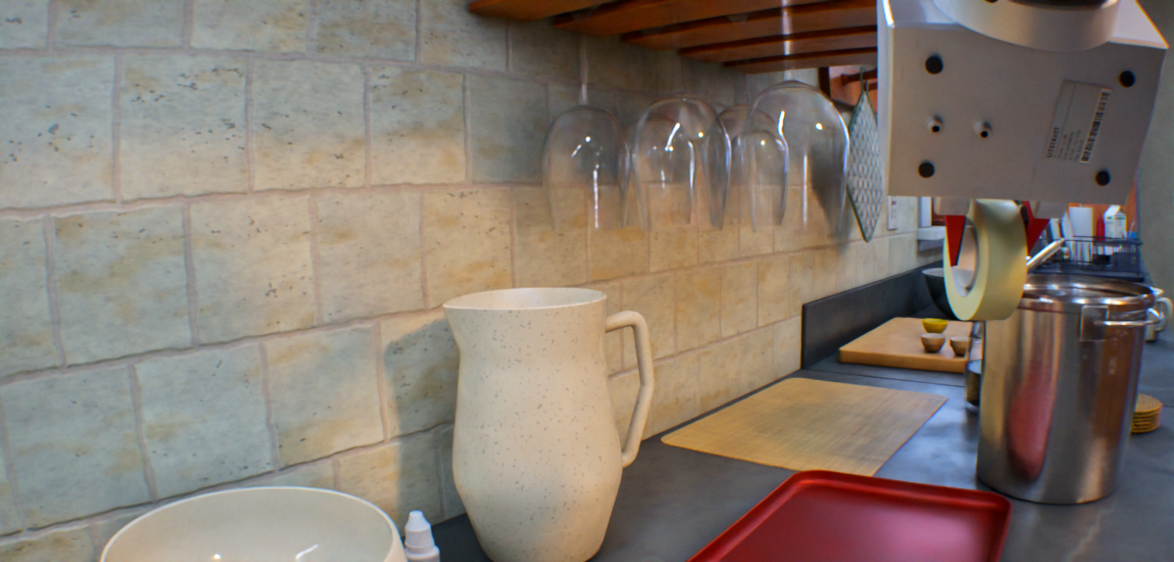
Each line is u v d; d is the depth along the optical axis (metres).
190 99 0.433
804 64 0.885
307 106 0.503
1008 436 0.586
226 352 0.468
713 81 0.908
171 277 0.434
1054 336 0.539
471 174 0.627
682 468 0.740
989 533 0.512
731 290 0.964
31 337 0.359
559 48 0.697
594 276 0.756
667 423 0.870
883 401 0.926
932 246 1.724
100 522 0.393
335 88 0.520
